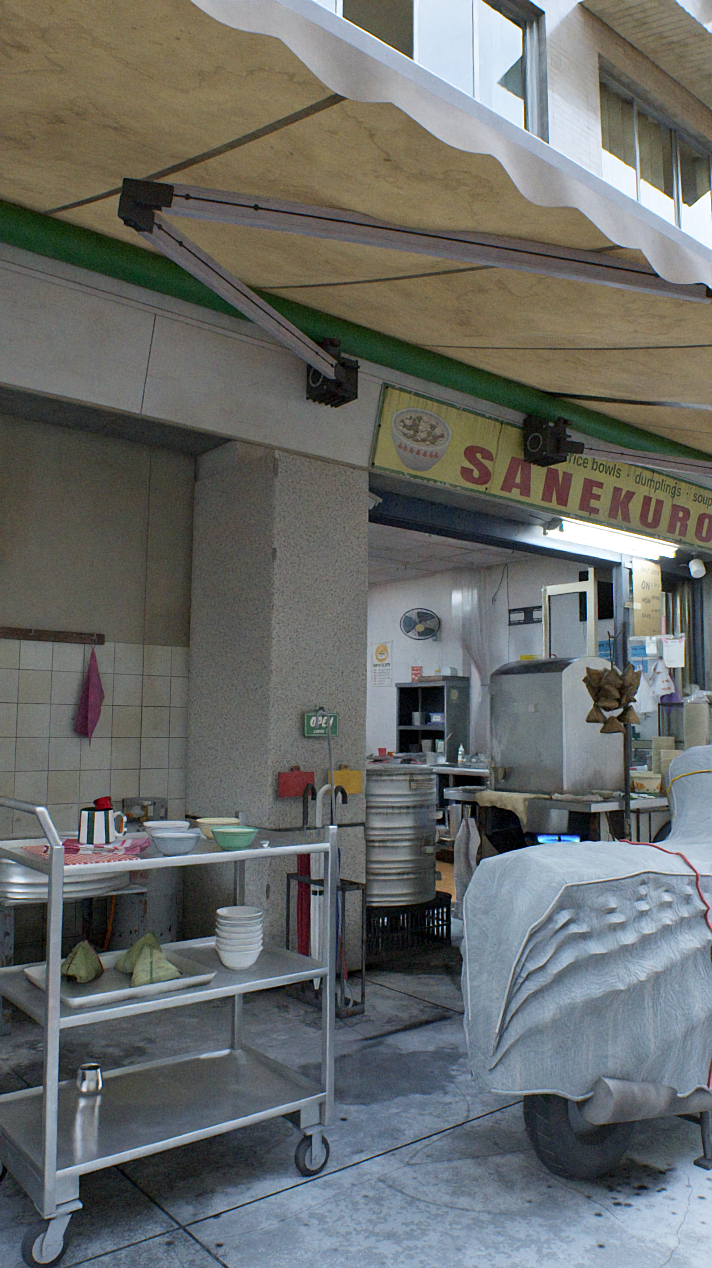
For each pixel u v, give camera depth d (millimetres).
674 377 3937
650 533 6474
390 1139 2418
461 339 4130
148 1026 3307
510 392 5223
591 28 6513
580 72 6373
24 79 2093
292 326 3702
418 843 4408
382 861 4328
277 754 3935
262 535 4076
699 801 2852
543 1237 1938
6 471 4015
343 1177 2206
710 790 2851
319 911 3668
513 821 4943
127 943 3905
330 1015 2250
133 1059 2975
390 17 6496
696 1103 2153
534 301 3207
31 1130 2019
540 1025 1931
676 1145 2376
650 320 3152
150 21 1770
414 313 3779
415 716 8738
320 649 4121
